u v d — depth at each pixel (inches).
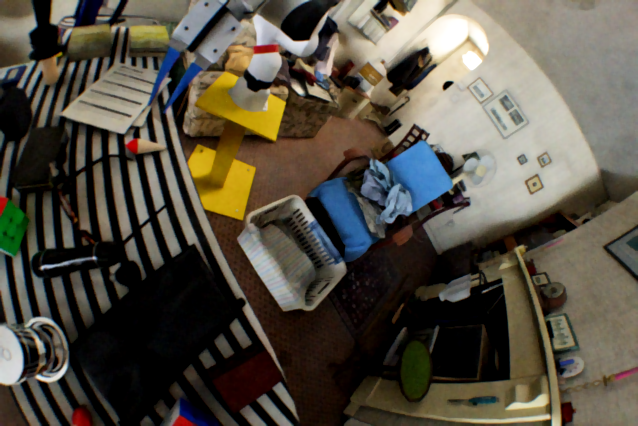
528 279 33.09
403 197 47.94
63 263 3.80
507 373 31.08
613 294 12.94
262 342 9.70
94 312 4.95
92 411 2.62
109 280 6.05
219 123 45.35
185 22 6.22
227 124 29.57
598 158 39.14
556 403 8.62
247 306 10.26
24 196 3.35
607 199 39.93
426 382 29.01
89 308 4.84
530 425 10.39
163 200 9.56
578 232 32.97
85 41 6.42
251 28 36.93
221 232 39.75
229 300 9.18
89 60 7.39
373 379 40.90
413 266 85.13
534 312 26.97
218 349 8.14
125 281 5.58
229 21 7.66
